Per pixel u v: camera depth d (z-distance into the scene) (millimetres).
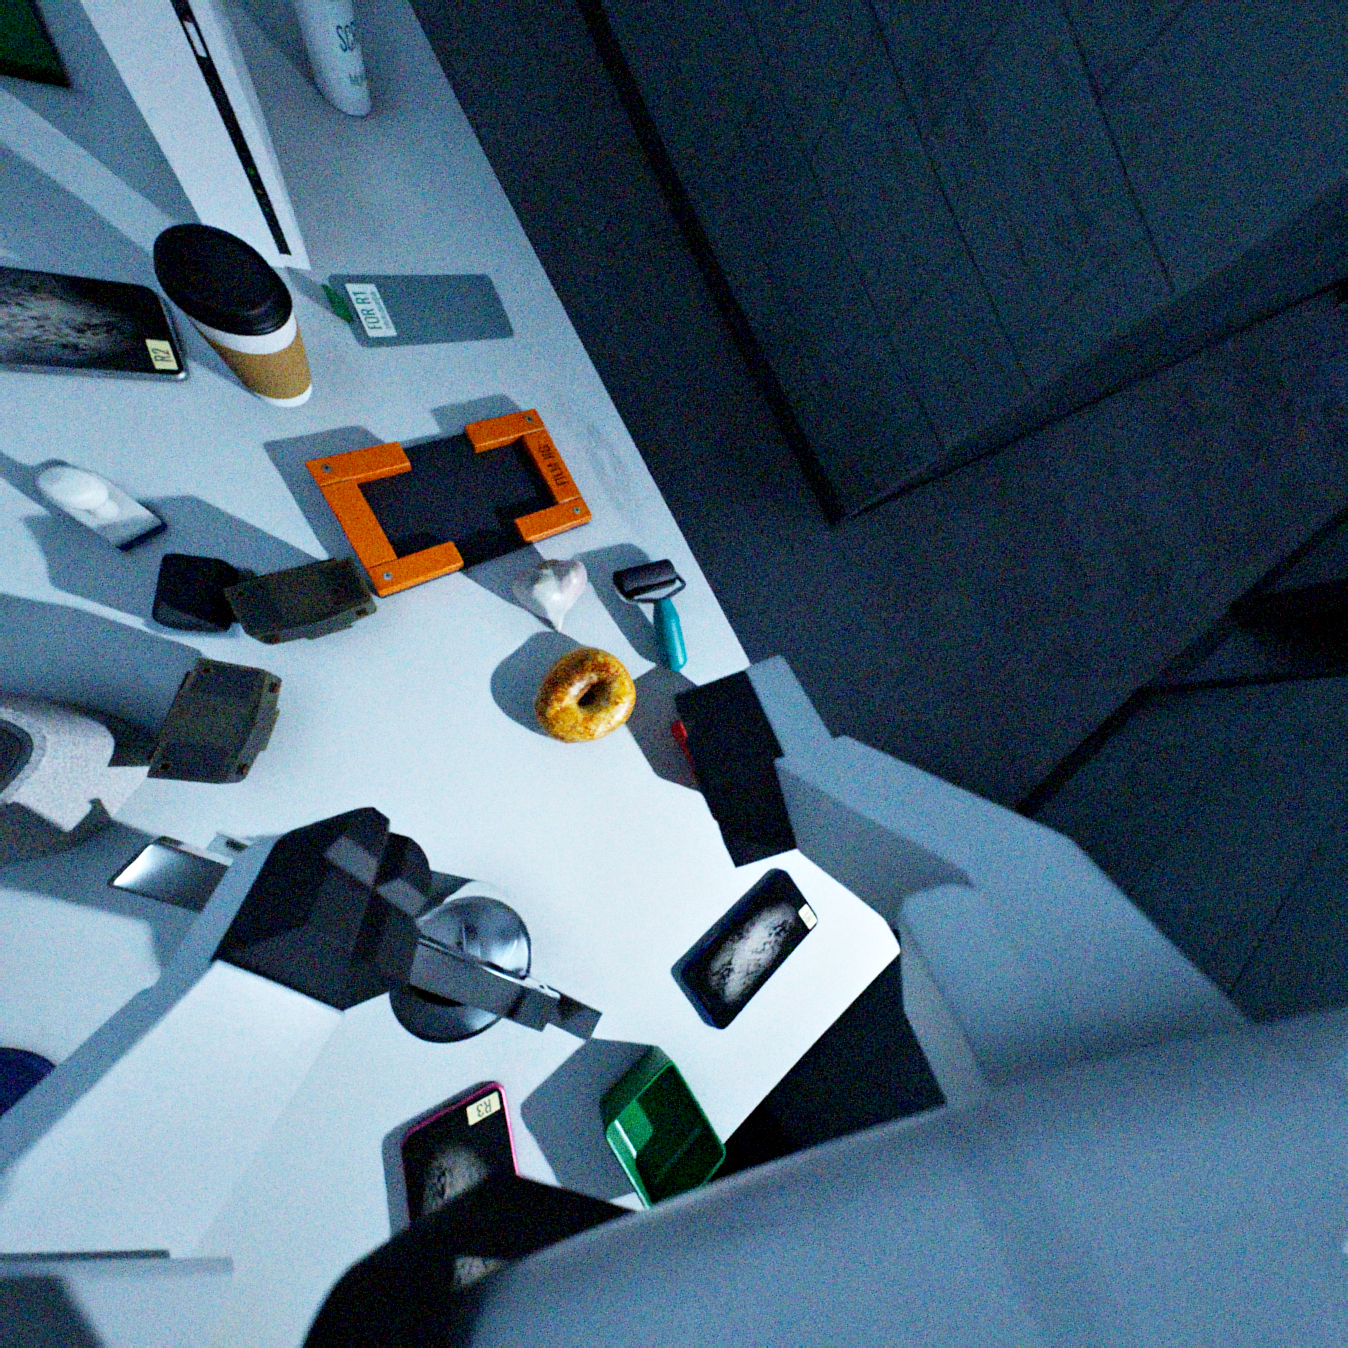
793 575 1659
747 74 1360
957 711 1834
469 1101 415
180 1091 52
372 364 488
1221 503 2770
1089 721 2098
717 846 538
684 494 1555
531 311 559
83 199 432
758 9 1285
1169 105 875
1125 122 911
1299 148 808
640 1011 482
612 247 1604
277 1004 58
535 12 1630
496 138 1512
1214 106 846
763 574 1615
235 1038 55
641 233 1655
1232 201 862
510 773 473
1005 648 1985
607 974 476
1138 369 2045
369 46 541
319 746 422
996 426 1435
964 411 1266
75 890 362
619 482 565
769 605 1604
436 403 504
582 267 1551
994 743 1876
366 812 68
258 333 372
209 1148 54
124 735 356
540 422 522
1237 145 842
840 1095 1186
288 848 63
